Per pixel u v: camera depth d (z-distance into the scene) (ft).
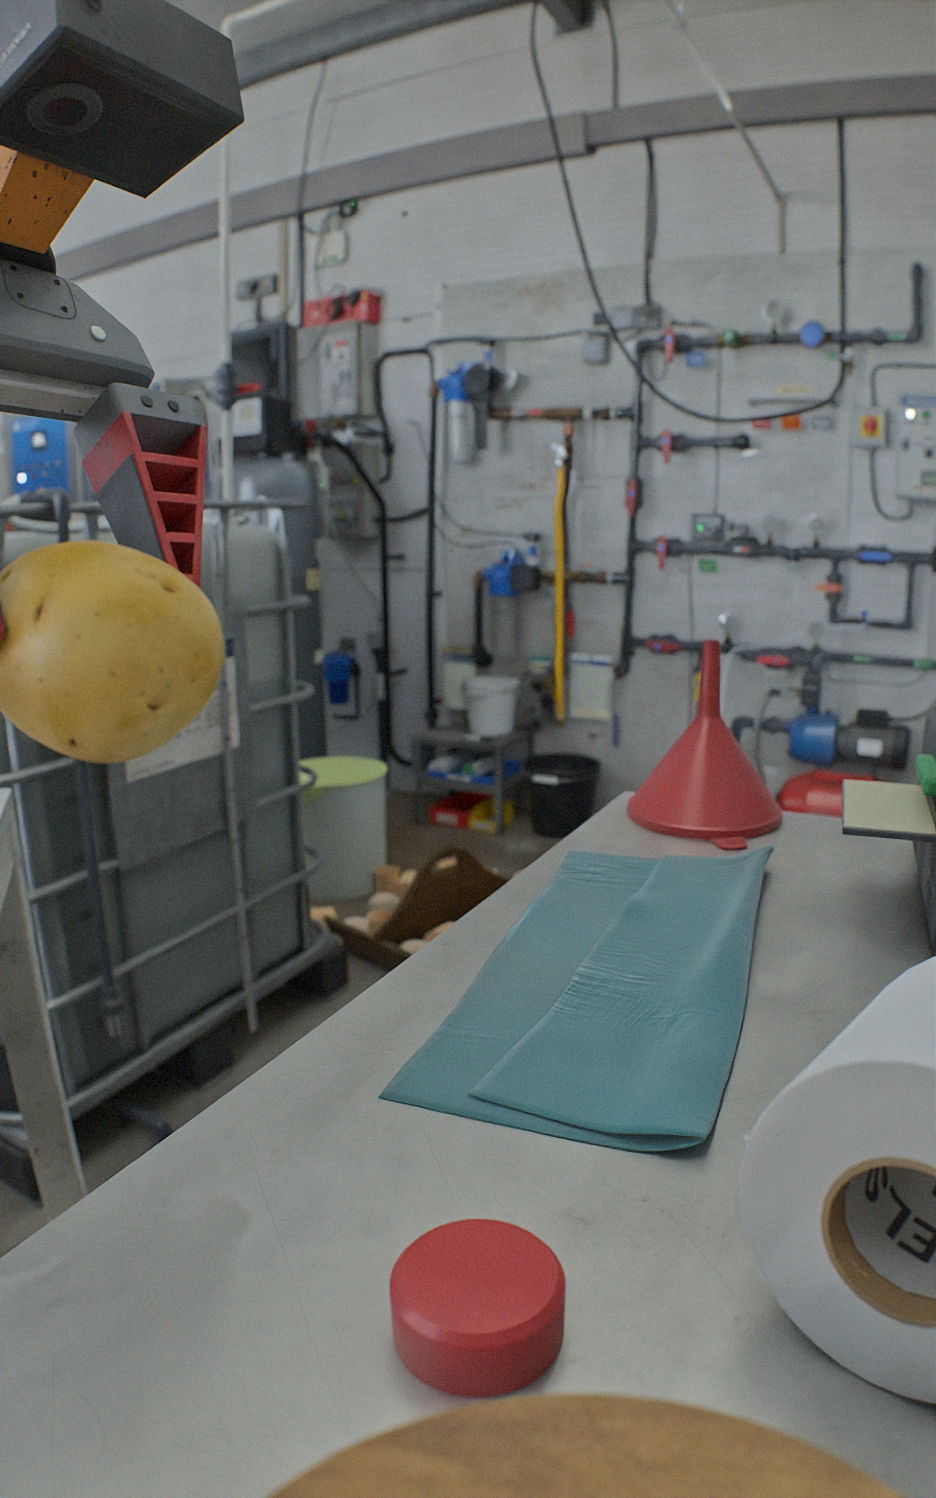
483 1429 0.427
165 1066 6.054
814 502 9.689
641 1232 0.879
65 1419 0.635
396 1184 0.958
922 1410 0.639
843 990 1.358
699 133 9.321
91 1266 0.810
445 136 10.689
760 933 1.569
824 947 1.505
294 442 10.561
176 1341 0.730
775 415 9.177
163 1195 0.923
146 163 0.768
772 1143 0.709
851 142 8.653
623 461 10.564
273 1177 0.963
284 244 12.031
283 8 10.127
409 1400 0.682
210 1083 6.046
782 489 9.811
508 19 9.932
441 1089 1.132
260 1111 1.083
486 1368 0.677
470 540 11.690
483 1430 0.426
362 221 11.490
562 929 1.599
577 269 10.387
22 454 14.196
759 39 8.758
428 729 11.951
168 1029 5.806
